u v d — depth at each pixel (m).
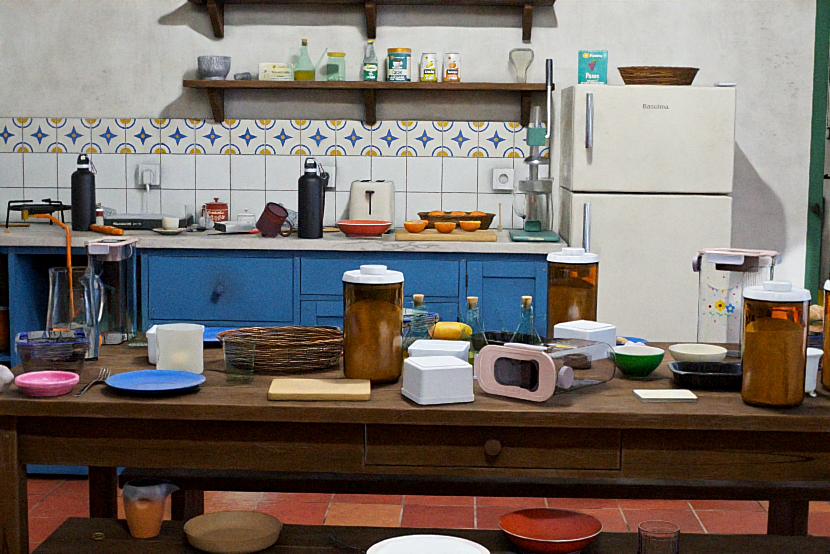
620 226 4.284
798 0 4.799
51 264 4.857
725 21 4.821
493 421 2.379
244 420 2.399
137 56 4.929
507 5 4.828
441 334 3.080
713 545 2.546
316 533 2.601
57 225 4.897
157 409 2.403
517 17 4.853
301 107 4.927
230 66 4.800
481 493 2.996
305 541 2.550
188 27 4.908
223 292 4.426
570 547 2.430
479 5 4.842
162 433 2.474
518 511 2.599
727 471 2.437
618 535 2.607
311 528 2.634
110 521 2.659
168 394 2.481
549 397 2.427
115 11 4.912
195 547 2.469
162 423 2.472
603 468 2.447
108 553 2.458
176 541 2.538
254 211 4.973
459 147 4.911
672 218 4.274
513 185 4.920
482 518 4.173
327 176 4.886
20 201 4.687
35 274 4.672
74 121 4.960
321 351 2.720
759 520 4.170
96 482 3.168
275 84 4.699
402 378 2.670
